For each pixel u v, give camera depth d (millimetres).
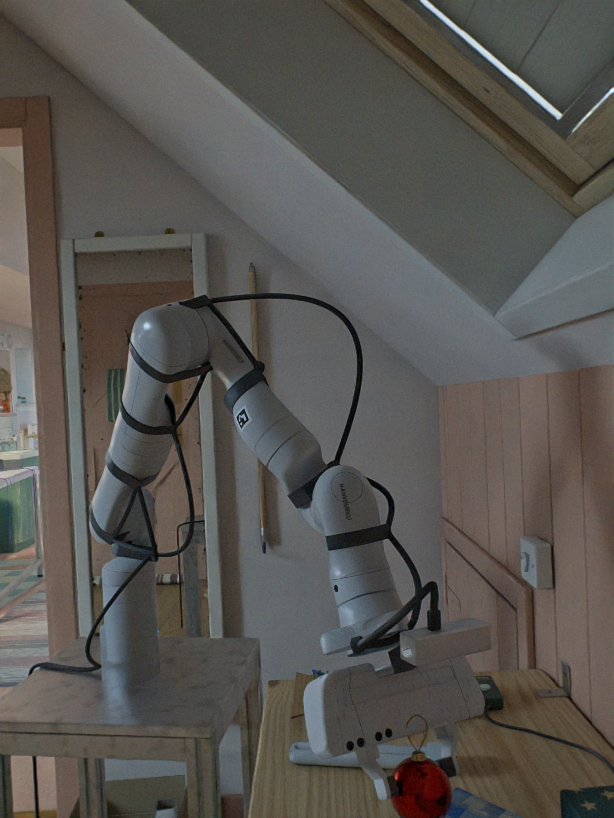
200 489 1876
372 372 1881
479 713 680
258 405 788
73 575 1888
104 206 1876
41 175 1860
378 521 730
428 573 1892
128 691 1069
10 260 4107
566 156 868
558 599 1011
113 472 989
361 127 939
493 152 939
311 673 1899
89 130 1871
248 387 805
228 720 1042
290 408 1884
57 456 1876
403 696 655
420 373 1881
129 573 1092
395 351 1880
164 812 1752
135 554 1104
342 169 941
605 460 828
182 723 953
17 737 982
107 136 1872
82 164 1874
